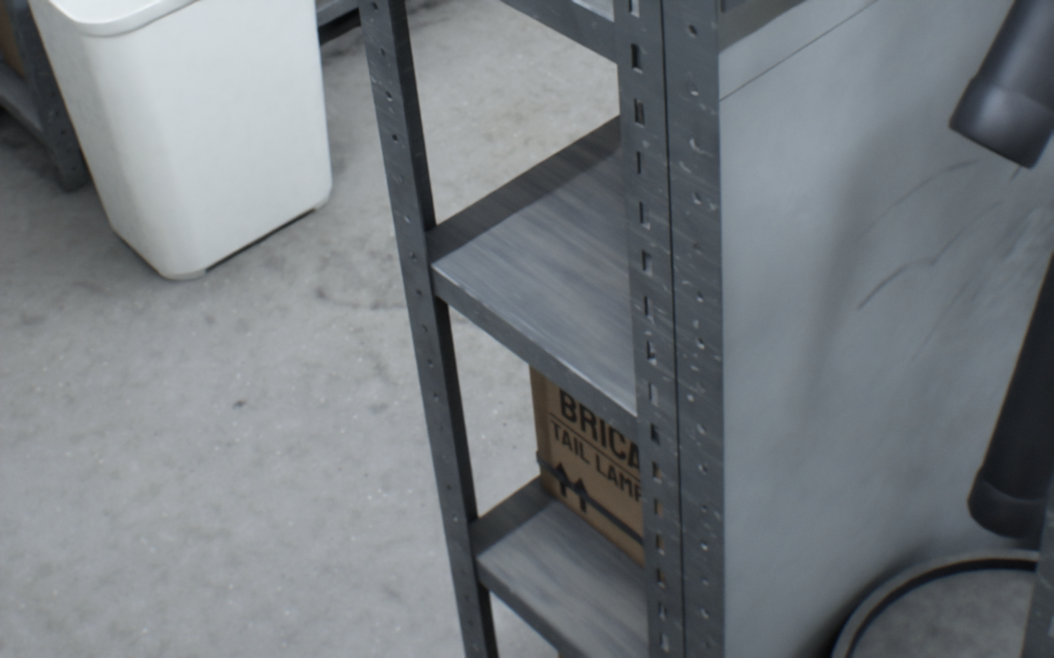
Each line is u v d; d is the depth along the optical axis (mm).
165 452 2192
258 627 1934
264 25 2369
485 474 2108
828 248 1095
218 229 2473
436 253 1266
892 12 1038
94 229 2617
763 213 1025
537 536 1457
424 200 1278
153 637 1934
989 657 1288
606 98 2783
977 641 1302
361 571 1993
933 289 1225
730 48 937
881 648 1308
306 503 2094
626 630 1361
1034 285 1350
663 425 1073
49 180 2740
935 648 1302
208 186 2424
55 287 2505
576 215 1288
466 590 1482
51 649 1930
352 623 1928
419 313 1301
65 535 2082
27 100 2771
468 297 1228
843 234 1102
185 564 2026
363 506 2081
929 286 1218
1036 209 1296
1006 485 1000
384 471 2129
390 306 2398
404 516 2061
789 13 963
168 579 2008
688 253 965
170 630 1941
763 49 959
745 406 1102
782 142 1009
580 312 1194
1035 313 981
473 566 1445
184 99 2327
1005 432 998
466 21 3031
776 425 1141
